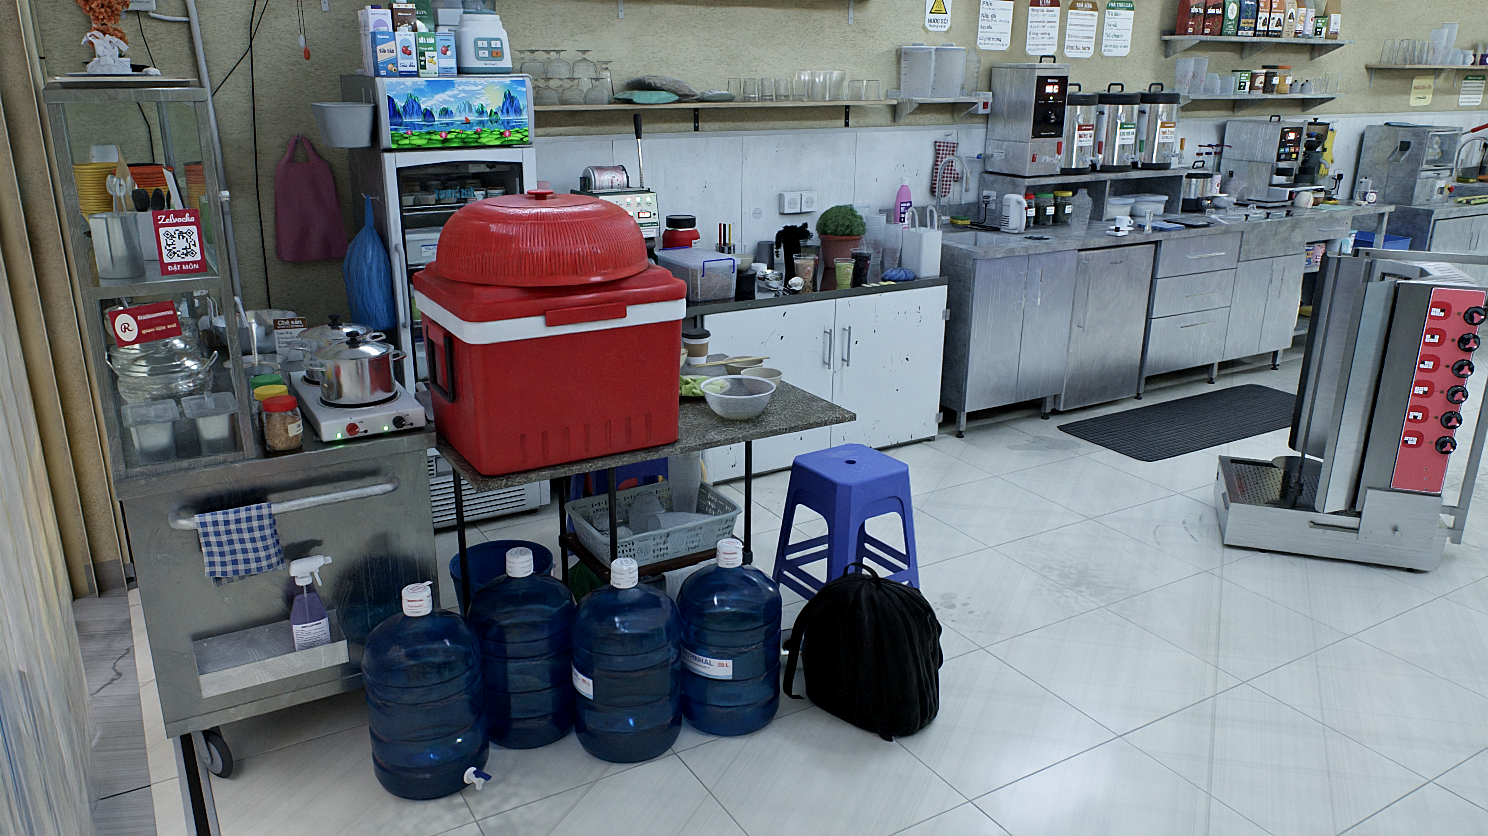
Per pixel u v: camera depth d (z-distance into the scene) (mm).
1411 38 6959
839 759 2653
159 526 2309
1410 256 3570
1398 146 6708
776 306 4228
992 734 2755
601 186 4123
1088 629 3269
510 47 4066
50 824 2402
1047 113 5108
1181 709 2869
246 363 2932
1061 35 5436
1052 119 5090
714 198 4672
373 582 2590
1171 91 5583
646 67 4363
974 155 5258
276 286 3878
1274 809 2482
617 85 4322
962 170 5334
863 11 4809
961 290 4731
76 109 3427
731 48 4531
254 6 3582
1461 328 3374
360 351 2533
